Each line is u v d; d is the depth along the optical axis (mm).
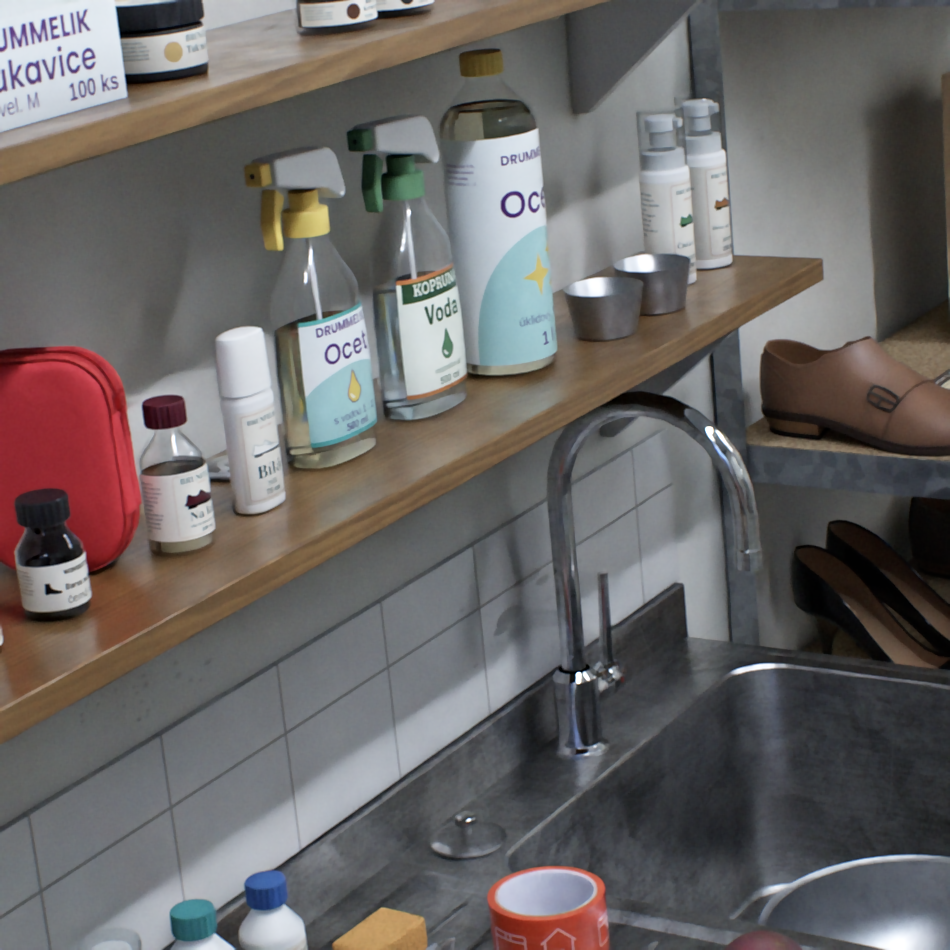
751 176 2694
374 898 2112
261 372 1765
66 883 1825
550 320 2083
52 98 1522
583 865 2283
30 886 1792
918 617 2800
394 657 2167
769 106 2717
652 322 2210
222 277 1935
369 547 2135
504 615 2318
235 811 1992
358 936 1994
